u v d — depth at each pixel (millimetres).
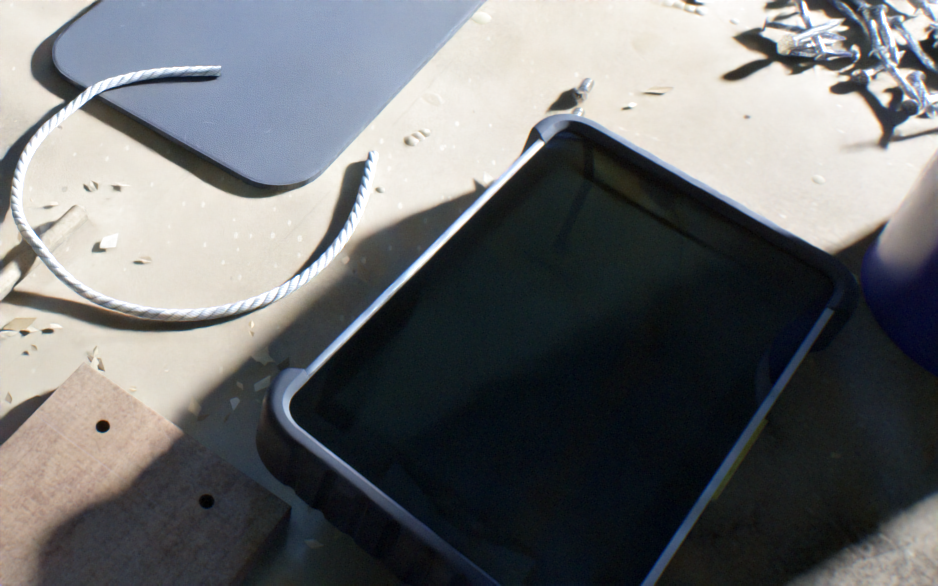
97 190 558
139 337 502
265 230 540
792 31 615
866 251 524
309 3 639
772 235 490
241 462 462
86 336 503
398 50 612
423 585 401
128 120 589
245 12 635
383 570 432
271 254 531
